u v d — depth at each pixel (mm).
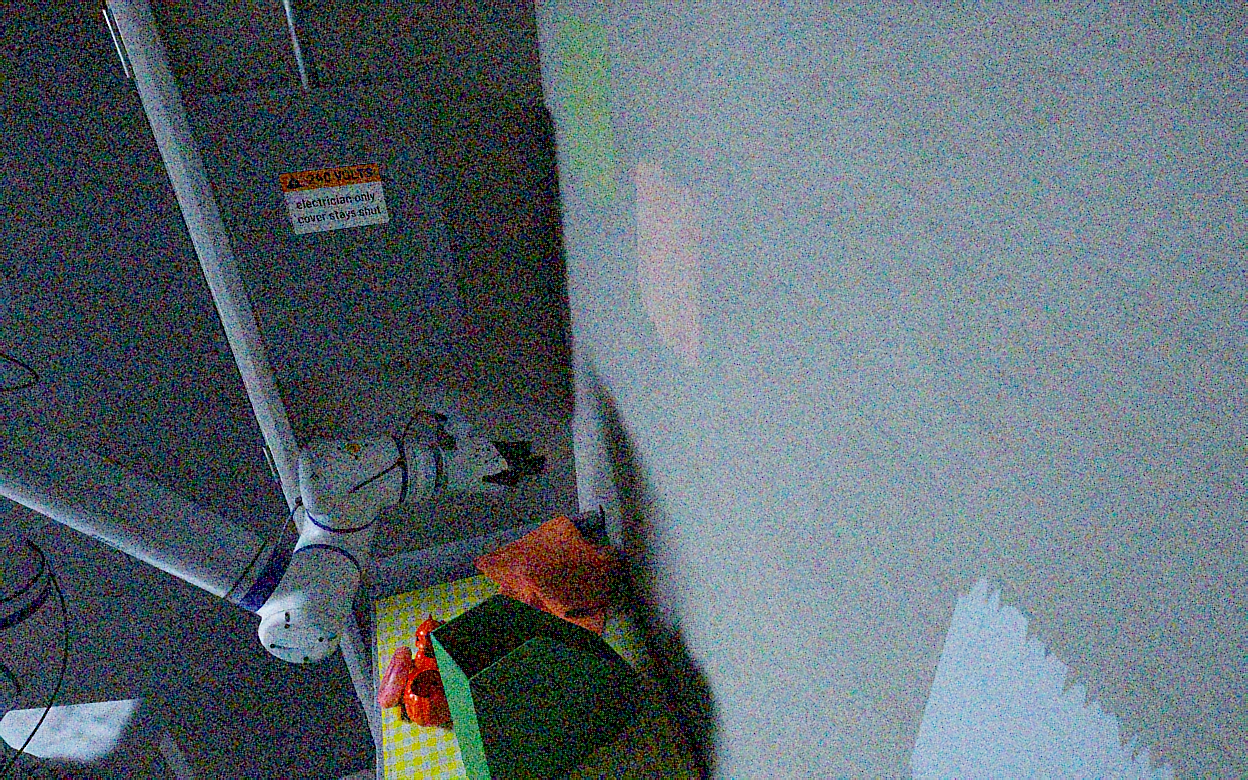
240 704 1812
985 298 375
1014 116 336
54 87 1096
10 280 1206
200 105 1080
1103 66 290
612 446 1302
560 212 1346
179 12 1093
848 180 469
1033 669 392
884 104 421
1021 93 330
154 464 1437
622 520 1341
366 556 1102
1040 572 374
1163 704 320
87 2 1058
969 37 352
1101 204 303
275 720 1873
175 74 1130
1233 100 249
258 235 1193
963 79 361
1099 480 329
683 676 1128
